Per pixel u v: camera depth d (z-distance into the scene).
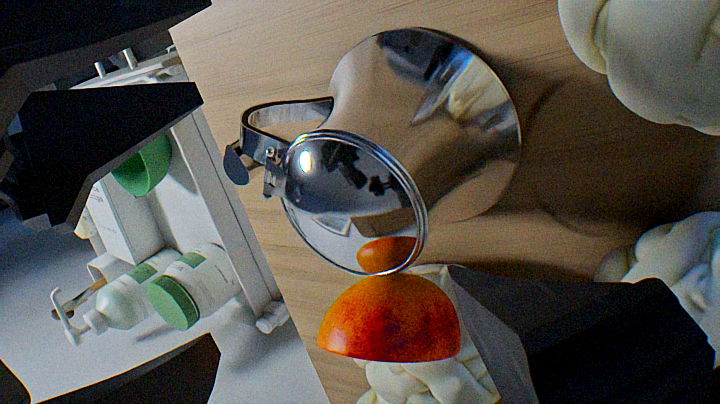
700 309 0.118
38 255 1.430
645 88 0.132
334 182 0.229
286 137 0.381
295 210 0.255
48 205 0.199
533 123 0.238
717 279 0.119
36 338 0.908
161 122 0.212
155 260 0.711
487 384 0.218
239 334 0.720
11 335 0.947
